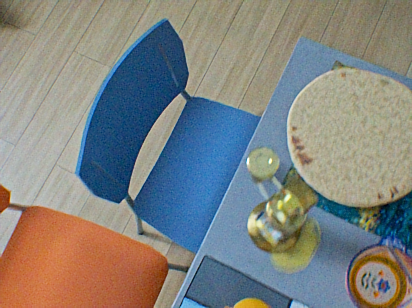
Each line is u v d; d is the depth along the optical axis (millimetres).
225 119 1255
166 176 1224
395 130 903
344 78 938
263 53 1815
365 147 897
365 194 873
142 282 1140
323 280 856
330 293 849
